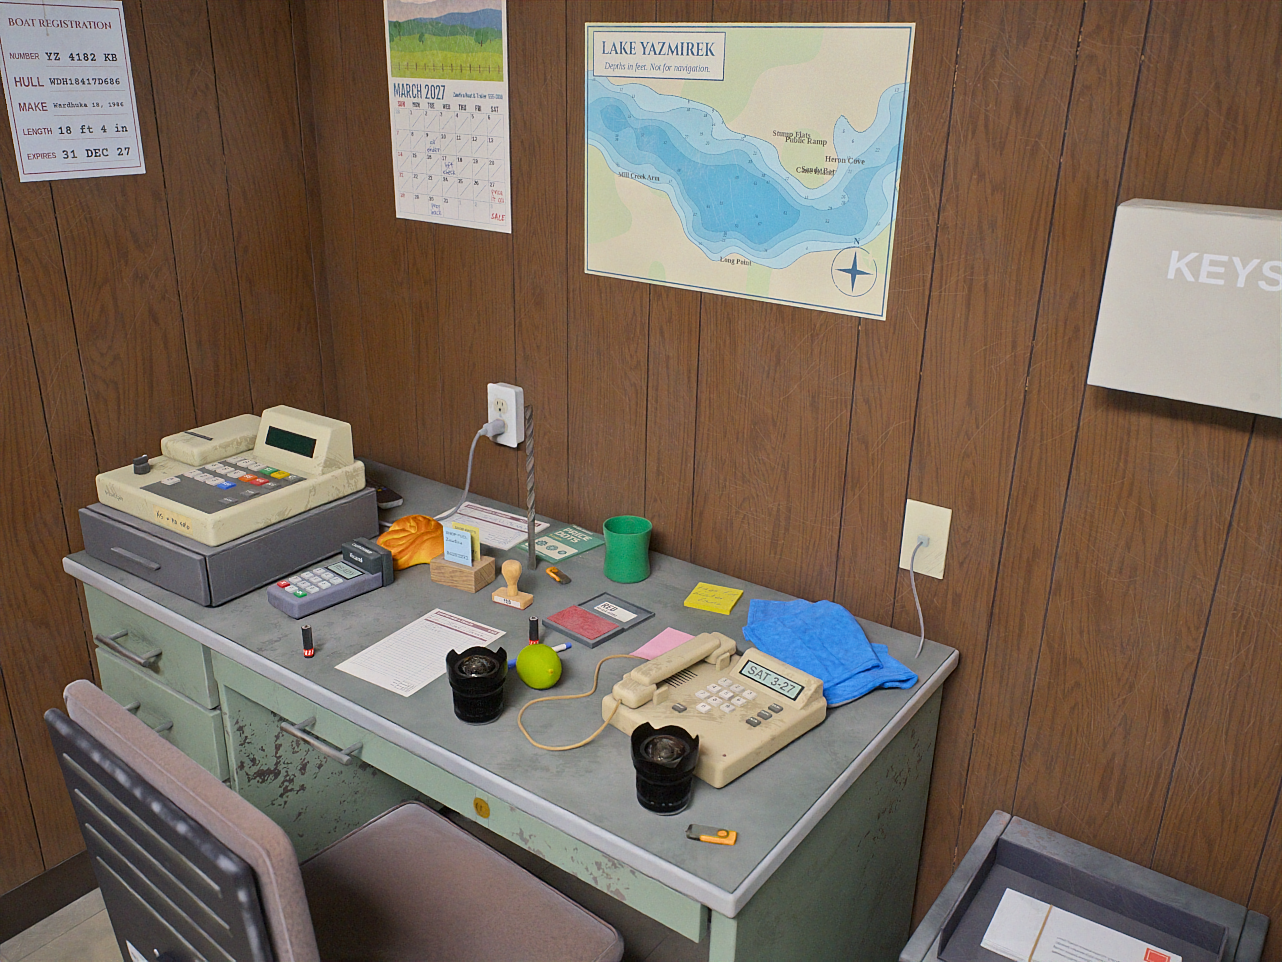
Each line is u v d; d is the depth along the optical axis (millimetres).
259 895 1024
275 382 2247
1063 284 1424
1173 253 1255
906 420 1609
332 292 2299
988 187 1445
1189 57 1270
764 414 1752
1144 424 1414
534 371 2021
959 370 1540
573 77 1786
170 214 1978
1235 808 1484
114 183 1883
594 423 1971
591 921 1498
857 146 1534
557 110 1823
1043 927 1423
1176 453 1400
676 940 2073
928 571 1652
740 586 1825
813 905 1397
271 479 1824
